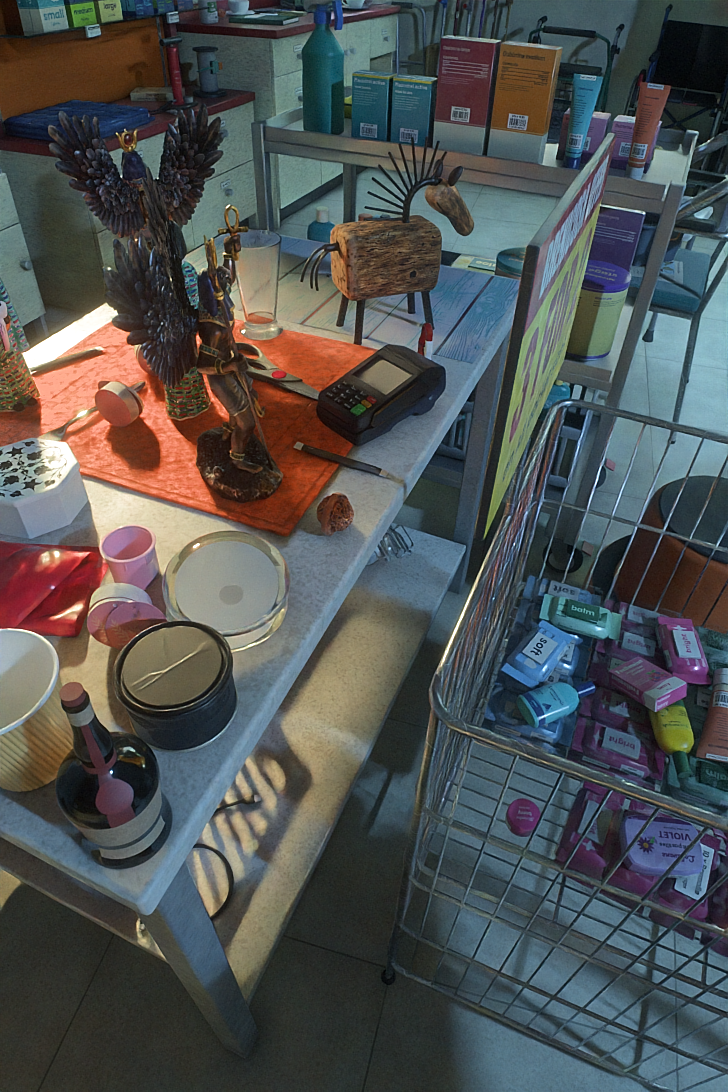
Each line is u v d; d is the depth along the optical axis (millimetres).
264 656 580
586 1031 1011
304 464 769
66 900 972
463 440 1640
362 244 887
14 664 492
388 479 760
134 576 611
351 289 925
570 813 753
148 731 497
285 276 1156
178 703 480
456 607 1633
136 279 522
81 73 2637
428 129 1224
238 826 1063
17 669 496
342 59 1245
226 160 3014
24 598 582
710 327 2786
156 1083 948
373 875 1177
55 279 2666
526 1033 1008
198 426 817
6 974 1041
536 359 492
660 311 1942
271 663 575
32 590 589
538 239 372
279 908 976
